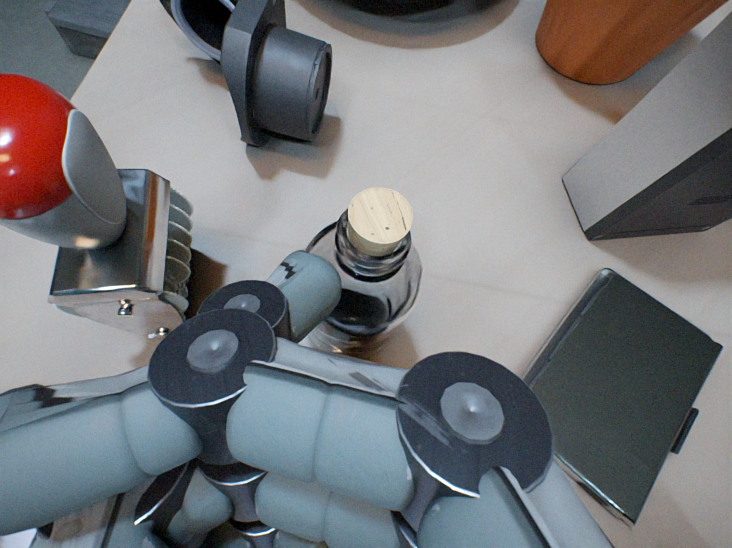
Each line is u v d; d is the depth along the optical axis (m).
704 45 0.153
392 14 0.270
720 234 0.224
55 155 0.086
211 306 0.075
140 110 0.217
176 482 0.051
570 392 0.173
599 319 0.189
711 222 0.211
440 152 0.228
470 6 0.281
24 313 0.170
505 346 0.185
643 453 0.167
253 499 0.057
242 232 0.194
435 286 0.194
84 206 0.096
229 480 0.053
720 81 0.148
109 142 0.207
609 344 0.184
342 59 0.249
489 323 0.189
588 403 0.172
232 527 0.067
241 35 0.162
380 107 0.237
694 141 0.157
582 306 0.197
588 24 0.229
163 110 0.218
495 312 0.192
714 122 0.150
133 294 0.122
